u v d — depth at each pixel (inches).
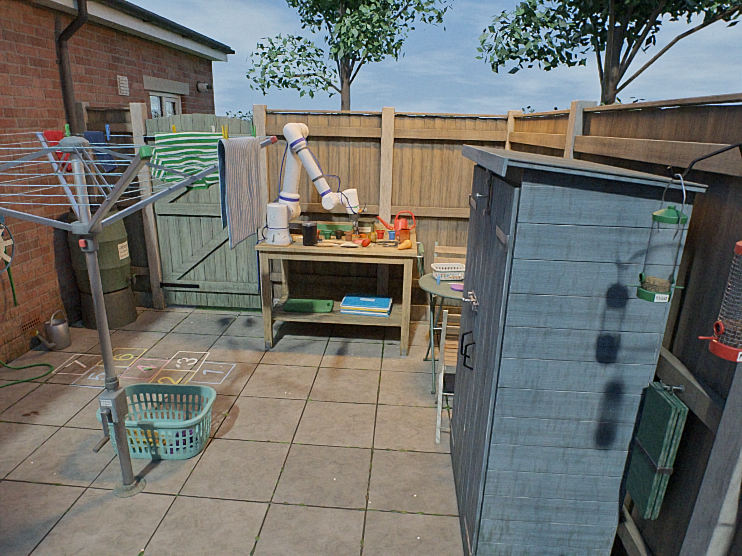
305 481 95.70
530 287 56.47
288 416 117.04
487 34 353.04
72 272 164.64
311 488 93.89
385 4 583.15
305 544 81.16
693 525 50.16
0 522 83.03
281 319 151.20
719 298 51.31
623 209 52.98
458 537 83.35
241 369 138.62
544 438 62.60
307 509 88.70
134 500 89.39
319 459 102.18
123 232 161.07
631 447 62.15
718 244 51.50
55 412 115.55
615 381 59.42
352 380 134.29
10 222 136.66
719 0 289.04
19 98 137.38
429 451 105.65
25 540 79.70
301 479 96.22
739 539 45.95
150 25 191.71
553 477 64.37
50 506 87.12
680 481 56.38
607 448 62.44
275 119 158.93
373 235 148.27
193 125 160.37
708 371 52.27
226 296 178.69
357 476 97.50
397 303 166.66
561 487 64.79
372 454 104.31
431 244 168.10
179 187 84.48
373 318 152.82
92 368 136.57
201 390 109.63
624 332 57.37
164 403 110.56
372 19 453.81
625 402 60.21
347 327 169.49
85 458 100.06
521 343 58.72
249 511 87.80
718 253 51.50
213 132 94.45
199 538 81.60
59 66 152.85
